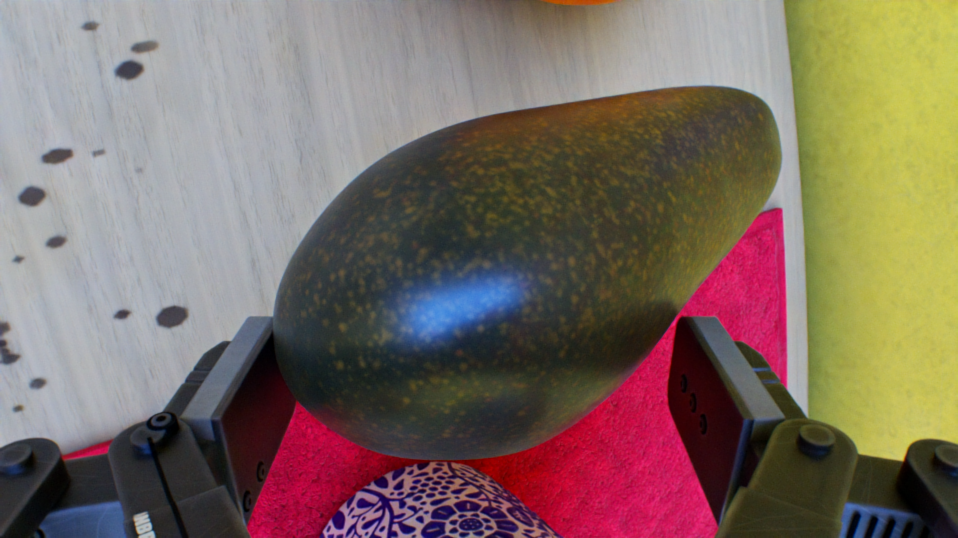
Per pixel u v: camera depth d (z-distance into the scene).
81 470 0.087
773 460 0.082
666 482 0.288
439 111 0.216
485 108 0.223
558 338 0.096
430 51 0.211
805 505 0.074
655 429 0.279
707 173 0.116
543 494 0.256
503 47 0.223
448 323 0.093
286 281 0.109
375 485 0.215
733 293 0.289
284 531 0.208
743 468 0.096
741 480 0.096
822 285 0.332
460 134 0.110
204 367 0.114
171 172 0.180
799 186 0.307
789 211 0.306
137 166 0.176
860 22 0.270
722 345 0.113
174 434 0.088
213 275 0.191
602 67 0.243
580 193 0.101
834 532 0.063
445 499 0.199
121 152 0.173
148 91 0.174
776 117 0.292
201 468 0.081
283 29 0.188
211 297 0.191
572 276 0.097
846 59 0.282
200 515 0.067
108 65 0.168
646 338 0.113
